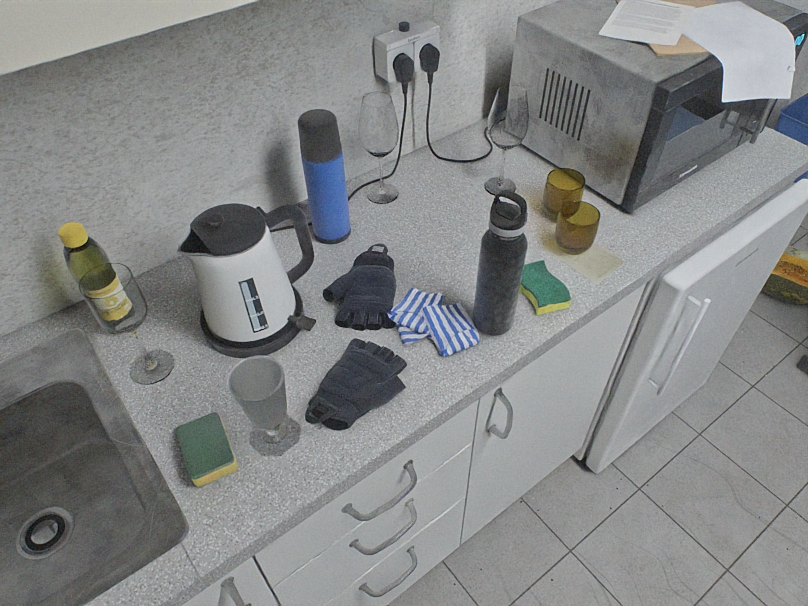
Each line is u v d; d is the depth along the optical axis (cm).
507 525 178.1
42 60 58.8
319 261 121.5
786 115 246.5
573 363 131.1
